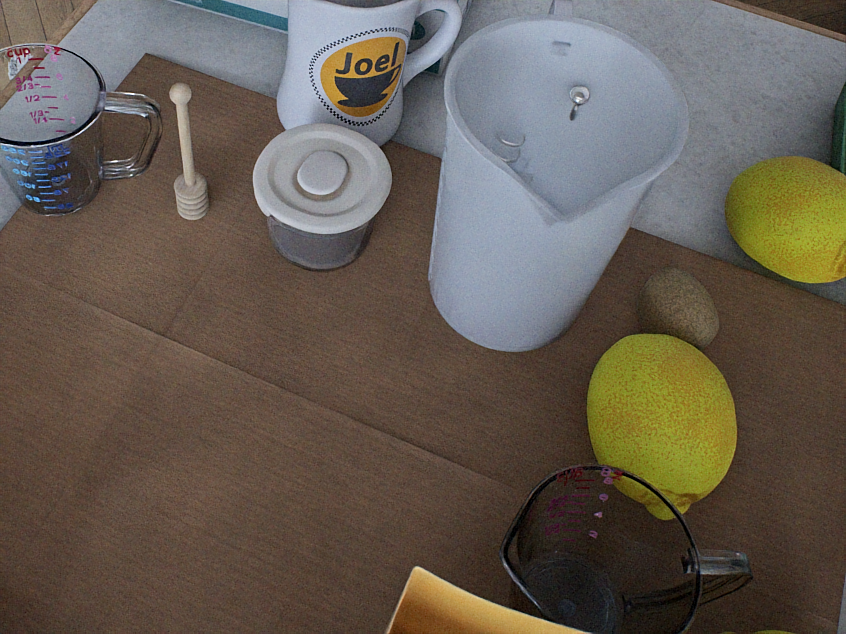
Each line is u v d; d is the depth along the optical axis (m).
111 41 0.732
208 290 0.594
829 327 0.585
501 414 0.547
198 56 0.724
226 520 0.507
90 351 0.566
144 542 0.498
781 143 0.684
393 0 0.639
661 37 0.749
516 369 0.565
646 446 0.473
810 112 0.703
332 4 0.570
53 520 0.504
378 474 0.524
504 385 0.558
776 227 0.568
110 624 0.473
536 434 0.540
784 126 0.694
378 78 0.616
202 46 0.731
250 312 0.585
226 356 0.566
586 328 0.582
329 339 0.575
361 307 0.589
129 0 0.761
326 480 0.521
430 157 0.662
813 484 0.523
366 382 0.558
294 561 0.494
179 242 0.615
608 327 0.583
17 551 0.494
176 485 0.518
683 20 0.762
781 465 0.530
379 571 0.492
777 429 0.543
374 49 0.595
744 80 0.722
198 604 0.480
